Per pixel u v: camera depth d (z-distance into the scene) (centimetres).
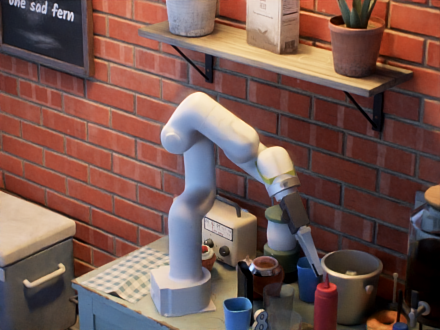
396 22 272.0
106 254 368.9
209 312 291.1
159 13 322.4
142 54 331.7
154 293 293.3
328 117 293.6
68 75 355.9
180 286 287.6
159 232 349.2
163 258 317.5
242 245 310.2
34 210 369.5
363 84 263.2
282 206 272.9
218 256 314.2
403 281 293.2
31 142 378.5
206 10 294.5
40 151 376.1
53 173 374.9
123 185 353.7
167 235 330.9
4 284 348.2
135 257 317.8
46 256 357.3
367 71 267.7
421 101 274.1
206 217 313.3
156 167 342.0
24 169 384.6
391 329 278.2
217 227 311.0
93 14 340.5
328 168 298.3
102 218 365.0
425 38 268.4
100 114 351.3
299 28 291.4
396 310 290.7
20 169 386.1
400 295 265.4
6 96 379.7
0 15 365.7
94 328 307.9
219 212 313.1
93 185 363.5
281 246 301.1
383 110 281.7
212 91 318.1
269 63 277.3
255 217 311.5
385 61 277.6
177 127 274.8
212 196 292.4
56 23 349.7
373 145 286.8
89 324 308.2
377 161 287.3
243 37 296.6
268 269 290.2
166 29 302.9
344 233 301.3
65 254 363.6
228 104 315.1
